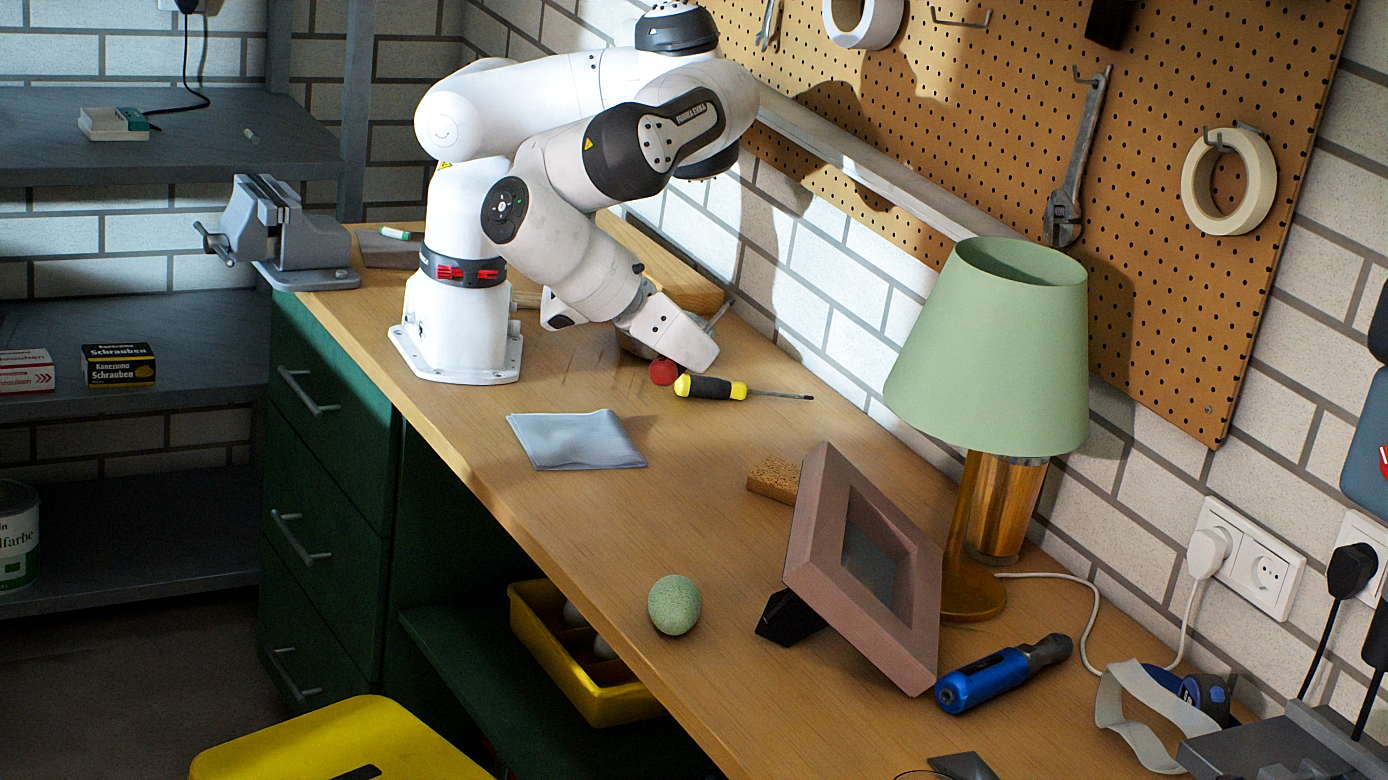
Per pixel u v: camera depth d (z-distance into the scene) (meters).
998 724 2.021
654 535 2.264
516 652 2.724
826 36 2.627
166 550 3.502
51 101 3.225
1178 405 2.148
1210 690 2.034
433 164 3.764
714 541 2.276
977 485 2.320
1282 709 2.104
